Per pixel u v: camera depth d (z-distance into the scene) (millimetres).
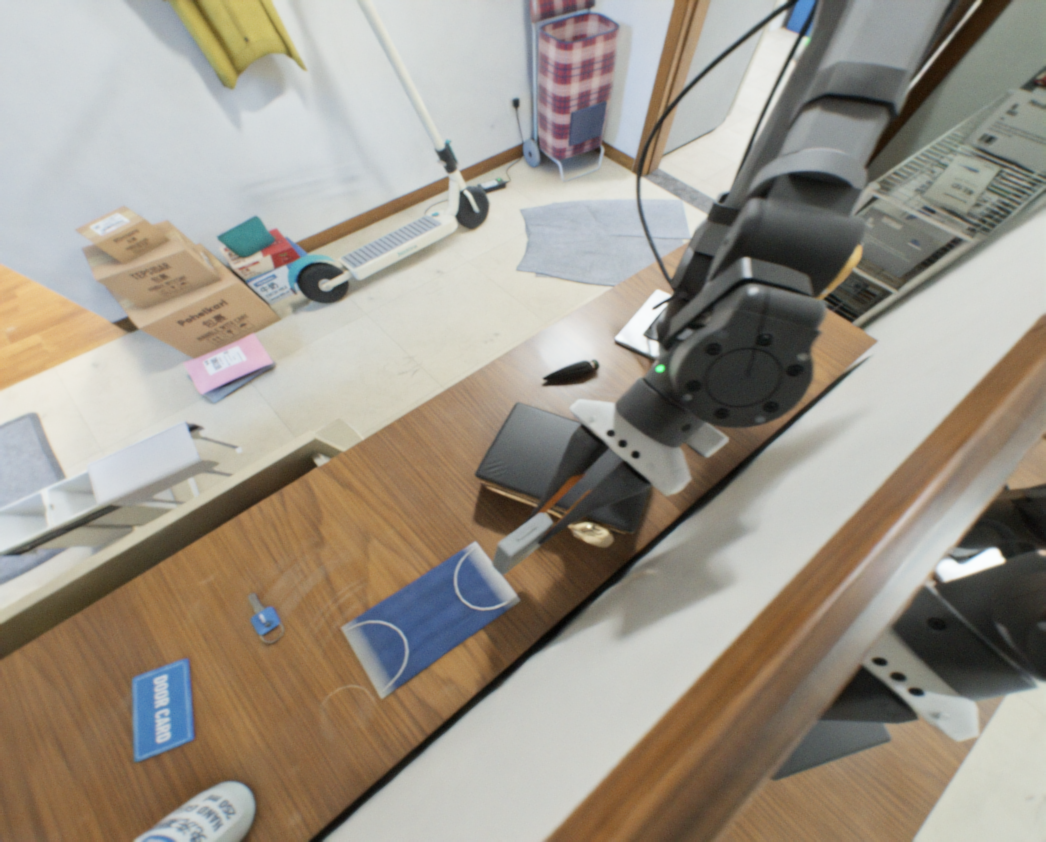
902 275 910
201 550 427
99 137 1173
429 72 1586
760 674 112
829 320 575
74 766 348
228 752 353
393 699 372
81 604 479
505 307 1733
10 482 1363
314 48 1316
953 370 272
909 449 211
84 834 329
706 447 289
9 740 355
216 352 1510
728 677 120
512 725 267
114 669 379
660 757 110
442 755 319
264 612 398
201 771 347
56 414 1484
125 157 1240
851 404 395
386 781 373
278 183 1560
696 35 1598
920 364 345
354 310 1716
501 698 346
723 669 126
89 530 1178
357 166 1696
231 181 1459
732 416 177
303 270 1541
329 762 351
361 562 424
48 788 341
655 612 265
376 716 366
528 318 1708
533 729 235
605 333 560
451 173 1643
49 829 330
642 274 610
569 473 297
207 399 1519
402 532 438
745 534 276
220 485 484
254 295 1527
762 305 157
